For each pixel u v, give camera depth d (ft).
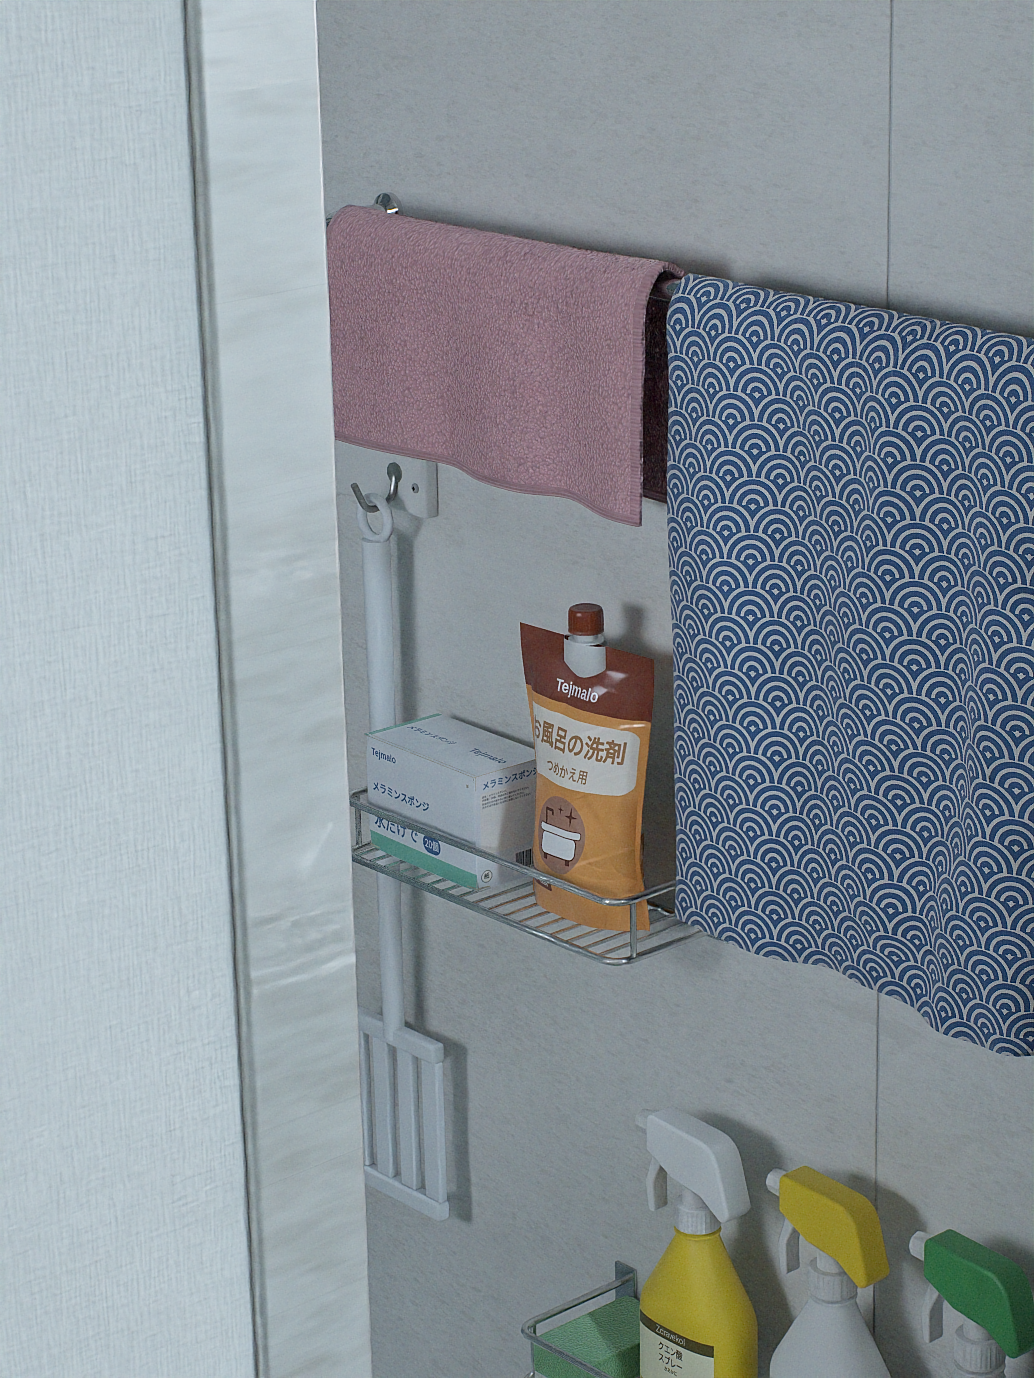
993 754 6.458
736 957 7.601
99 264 1.894
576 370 7.171
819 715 6.871
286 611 2.031
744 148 6.997
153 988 2.040
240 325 1.959
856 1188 7.470
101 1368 2.081
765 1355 7.845
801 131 6.862
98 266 1.894
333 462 2.031
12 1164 1.997
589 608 7.453
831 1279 7.250
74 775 1.963
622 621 7.637
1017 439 6.266
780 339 6.675
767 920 7.100
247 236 1.947
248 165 1.936
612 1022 7.997
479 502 7.933
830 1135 7.495
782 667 6.918
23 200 1.850
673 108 7.131
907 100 6.624
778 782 6.993
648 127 7.203
